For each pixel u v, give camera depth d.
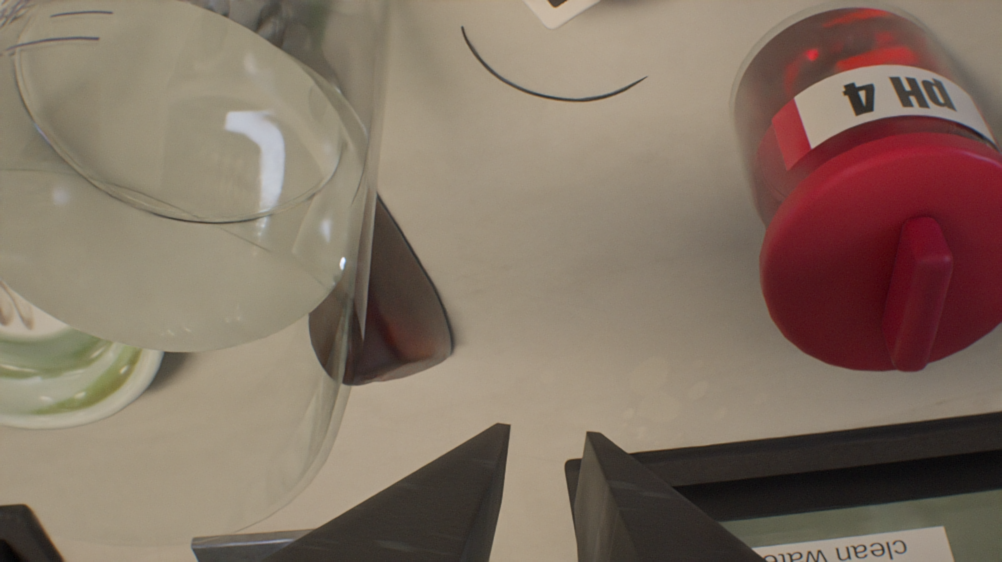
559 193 0.322
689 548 0.104
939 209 0.239
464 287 0.344
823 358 0.267
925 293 0.233
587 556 0.125
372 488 0.402
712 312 0.350
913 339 0.241
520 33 0.290
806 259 0.248
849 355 0.266
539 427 0.382
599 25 0.289
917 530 0.366
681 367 0.365
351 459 0.393
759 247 0.334
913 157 0.231
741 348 0.360
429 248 0.335
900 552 0.361
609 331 0.355
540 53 0.294
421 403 0.375
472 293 0.345
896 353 0.247
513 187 0.321
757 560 0.103
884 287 0.253
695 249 0.335
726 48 0.293
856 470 0.385
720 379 0.368
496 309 0.349
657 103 0.303
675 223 0.329
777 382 0.369
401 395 0.373
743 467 0.387
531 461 0.393
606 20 0.288
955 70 0.295
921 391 0.372
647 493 0.116
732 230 0.330
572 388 0.371
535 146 0.312
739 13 0.286
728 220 0.328
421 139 0.311
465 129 0.309
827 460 0.385
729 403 0.375
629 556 0.105
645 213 0.326
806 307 0.257
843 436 0.380
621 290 0.345
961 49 0.291
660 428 0.383
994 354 0.362
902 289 0.240
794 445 0.381
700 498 0.387
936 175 0.234
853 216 0.241
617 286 0.344
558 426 0.382
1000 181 0.234
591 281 0.342
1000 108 0.303
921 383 0.370
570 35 0.291
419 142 0.311
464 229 0.330
